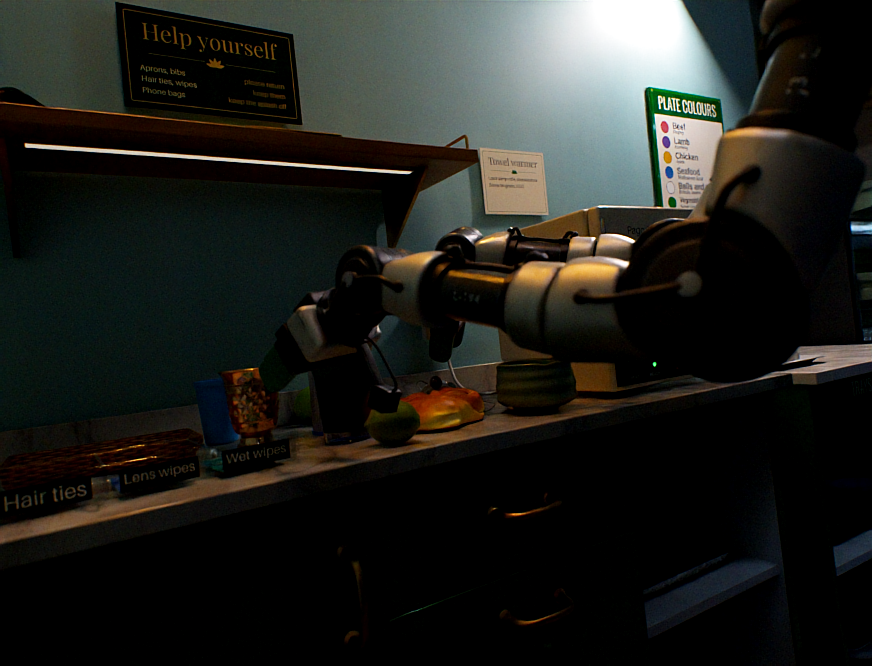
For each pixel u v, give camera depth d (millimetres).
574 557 876
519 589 822
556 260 908
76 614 563
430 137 1322
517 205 1426
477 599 786
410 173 1141
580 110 1564
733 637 1272
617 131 1631
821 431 1837
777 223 359
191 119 1067
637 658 925
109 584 578
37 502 579
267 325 1108
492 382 1340
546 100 1506
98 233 981
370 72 1257
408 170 1094
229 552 634
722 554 1194
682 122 1754
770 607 1201
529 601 829
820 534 1228
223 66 1094
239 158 940
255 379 837
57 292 947
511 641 809
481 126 1397
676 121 1740
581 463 896
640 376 1034
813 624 1255
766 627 1211
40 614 549
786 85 381
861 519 1386
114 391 977
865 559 1294
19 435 894
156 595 597
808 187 357
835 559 1273
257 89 1123
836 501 1536
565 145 1530
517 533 827
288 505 669
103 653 572
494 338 1375
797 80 377
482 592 791
